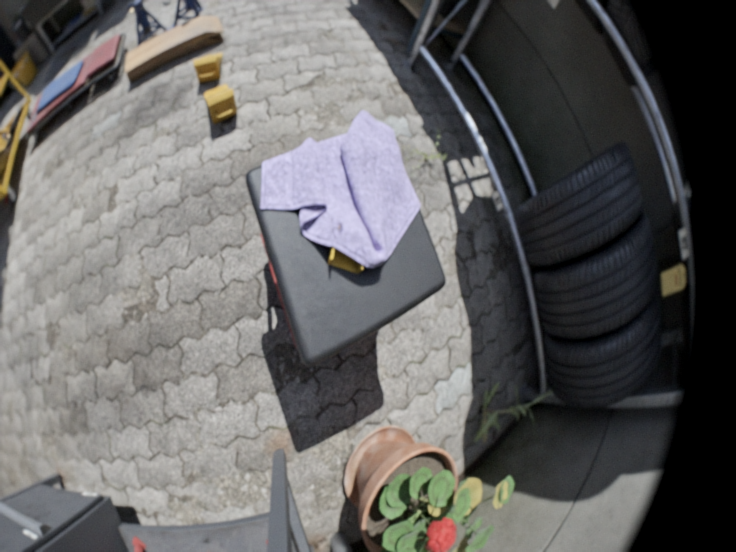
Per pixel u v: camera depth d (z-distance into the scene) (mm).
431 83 1068
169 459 724
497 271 859
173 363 792
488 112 1060
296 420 761
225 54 1077
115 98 1042
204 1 1227
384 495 423
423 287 439
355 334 423
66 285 840
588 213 290
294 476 721
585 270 329
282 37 1106
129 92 1044
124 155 958
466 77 1116
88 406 745
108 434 729
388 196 460
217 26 1056
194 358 797
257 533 534
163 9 1236
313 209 449
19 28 783
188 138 963
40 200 930
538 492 323
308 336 423
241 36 1110
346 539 631
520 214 642
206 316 825
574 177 323
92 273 853
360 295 436
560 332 459
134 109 1016
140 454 721
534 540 198
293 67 1049
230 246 873
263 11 1171
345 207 454
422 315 824
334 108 996
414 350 801
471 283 847
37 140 1033
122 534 503
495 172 769
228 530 534
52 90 946
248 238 877
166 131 976
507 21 615
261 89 1016
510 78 806
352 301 434
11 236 893
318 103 1000
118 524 518
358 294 436
